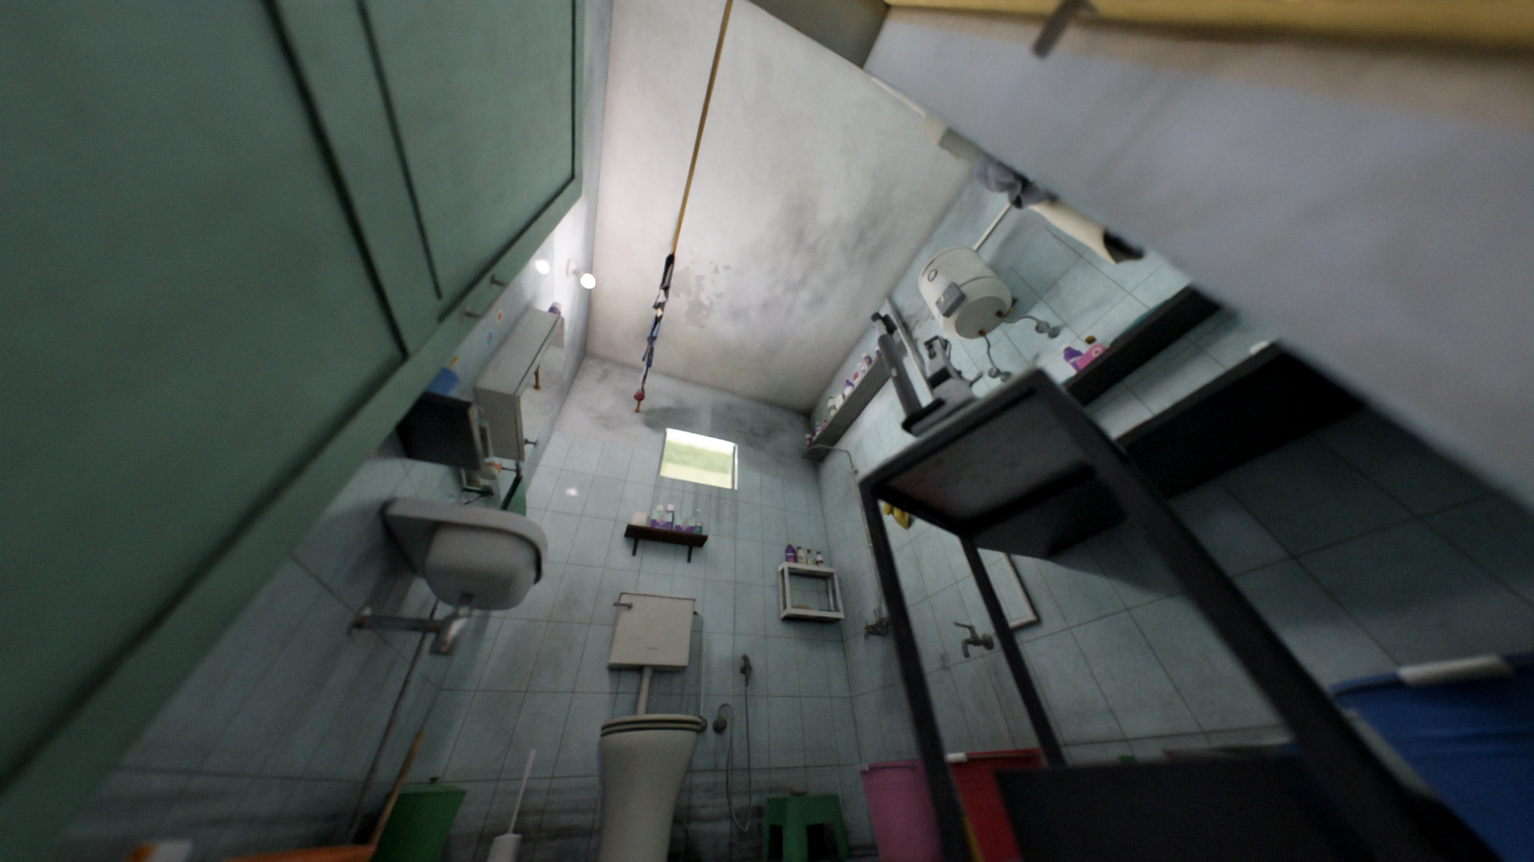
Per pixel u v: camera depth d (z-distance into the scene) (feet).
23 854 1.174
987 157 3.853
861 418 9.666
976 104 2.350
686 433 10.323
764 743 6.590
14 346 0.969
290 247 1.585
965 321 5.974
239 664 2.218
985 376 6.334
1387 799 1.029
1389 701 1.990
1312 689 1.909
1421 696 1.888
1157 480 3.580
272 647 2.422
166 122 1.150
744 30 6.220
